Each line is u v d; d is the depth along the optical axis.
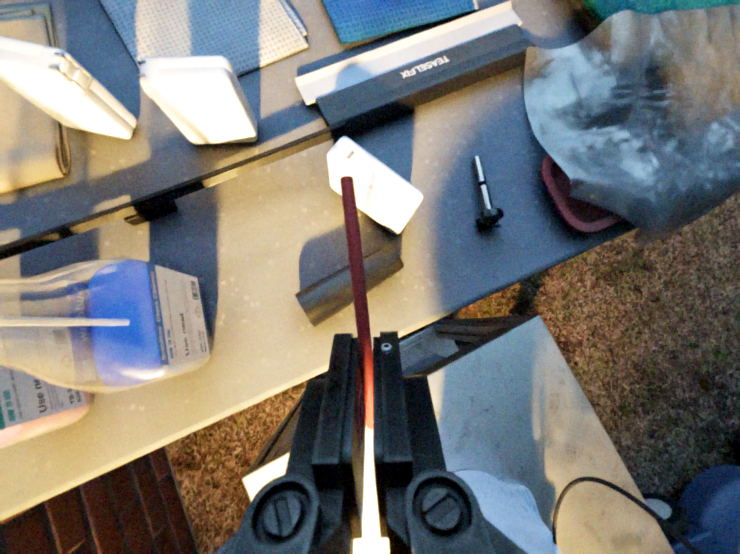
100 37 0.374
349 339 0.087
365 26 0.389
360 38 0.389
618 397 1.091
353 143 0.289
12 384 0.238
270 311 0.335
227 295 0.334
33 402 0.248
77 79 0.277
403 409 0.065
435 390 0.439
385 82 0.376
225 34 0.380
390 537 0.055
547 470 0.432
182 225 0.344
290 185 0.360
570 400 0.450
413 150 0.378
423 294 0.349
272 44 0.381
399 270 0.336
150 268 0.242
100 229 0.337
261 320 0.333
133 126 0.350
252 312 0.333
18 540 0.545
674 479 1.055
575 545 0.418
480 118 0.391
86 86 0.286
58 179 0.343
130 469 0.821
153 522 0.819
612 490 0.433
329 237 0.353
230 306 0.333
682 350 1.135
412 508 0.051
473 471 0.421
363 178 0.285
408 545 0.051
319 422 0.063
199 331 0.297
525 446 0.435
